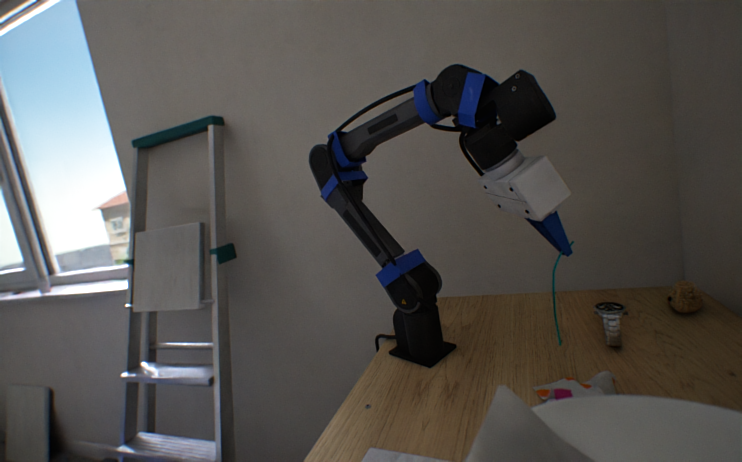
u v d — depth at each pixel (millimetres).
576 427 332
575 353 557
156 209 1344
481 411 465
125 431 1123
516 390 494
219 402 989
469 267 973
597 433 329
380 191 1022
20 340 1857
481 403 481
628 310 663
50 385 1835
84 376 1713
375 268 1072
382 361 640
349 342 1153
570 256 881
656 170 790
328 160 609
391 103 965
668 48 745
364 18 949
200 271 1057
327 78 1015
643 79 769
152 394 1185
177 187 1287
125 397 1133
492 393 497
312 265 1148
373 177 1022
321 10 985
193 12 1129
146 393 1173
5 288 2041
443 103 493
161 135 1196
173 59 1190
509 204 522
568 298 764
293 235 1152
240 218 1214
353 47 973
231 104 1143
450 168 943
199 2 1115
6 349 1924
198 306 1038
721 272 656
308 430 1282
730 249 619
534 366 542
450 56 893
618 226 834
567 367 525
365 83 980
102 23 1269
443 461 396
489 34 854
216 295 1036
